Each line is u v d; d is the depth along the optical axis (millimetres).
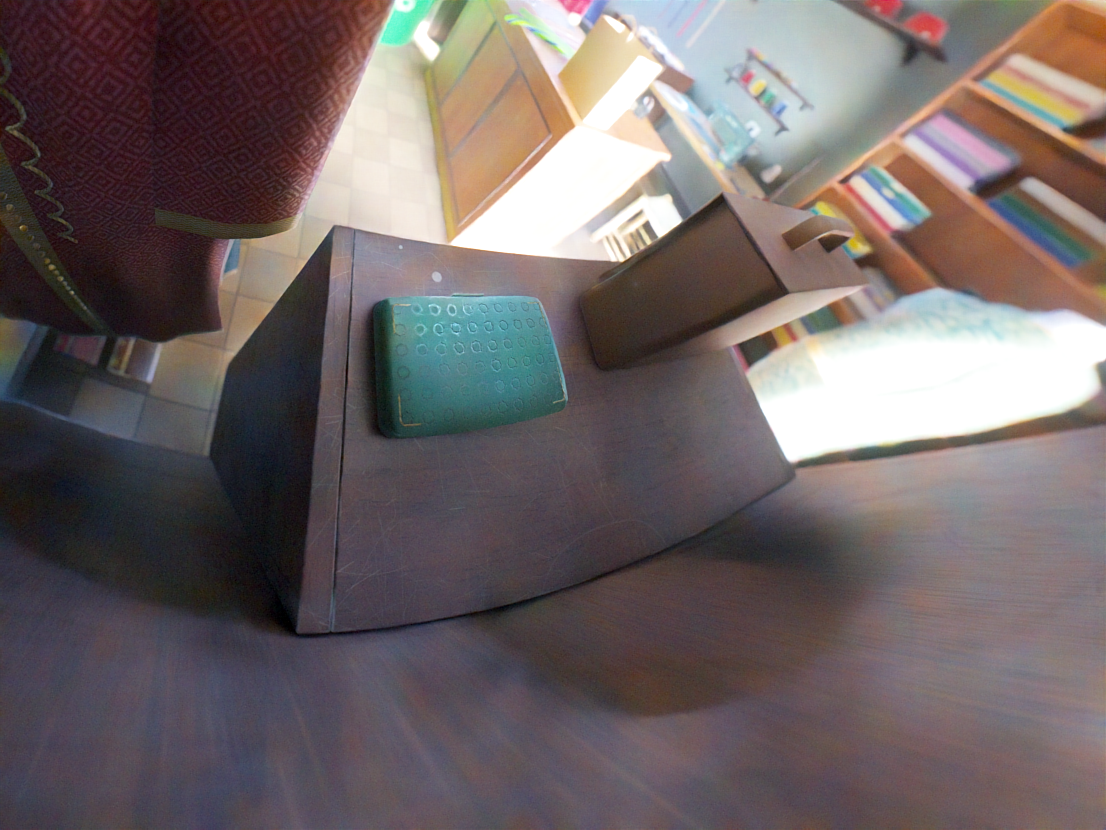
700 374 263
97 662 58
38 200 246
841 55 1299
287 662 75
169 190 274
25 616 66
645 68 1011
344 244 306
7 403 531
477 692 60
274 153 252
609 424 214
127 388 782
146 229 304
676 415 224
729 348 296
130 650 66
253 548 188
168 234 330
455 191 1719
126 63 185
